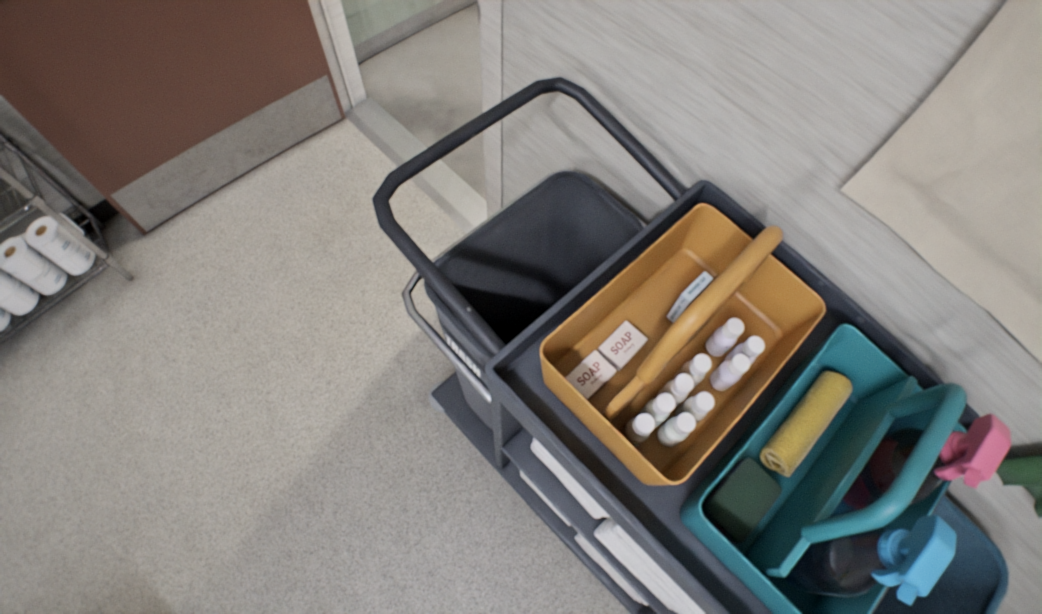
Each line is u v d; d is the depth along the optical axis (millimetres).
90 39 1295
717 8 654
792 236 810
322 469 1570
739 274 518
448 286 728
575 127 1069
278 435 1608
